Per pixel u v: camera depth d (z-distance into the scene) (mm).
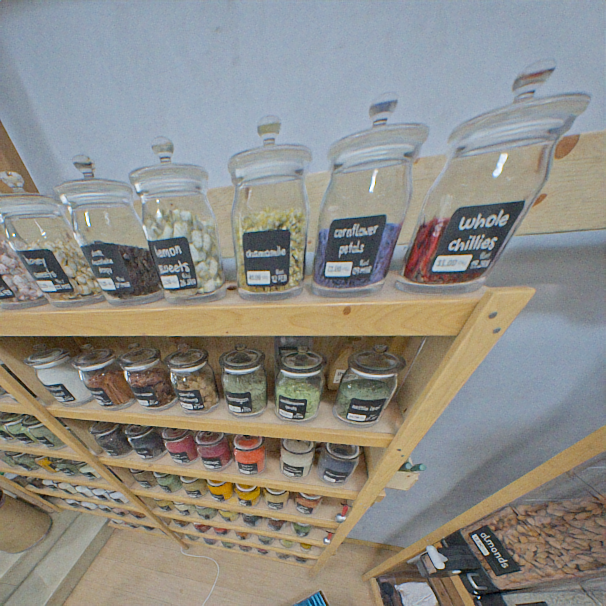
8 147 415
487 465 855
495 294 253
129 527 1786
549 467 499
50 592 1476
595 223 320
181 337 686
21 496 1502
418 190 330
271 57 334
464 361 312
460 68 312
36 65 383
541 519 561
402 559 1068
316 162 399
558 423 670
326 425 522
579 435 685
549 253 422
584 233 396
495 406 671
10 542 1407
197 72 356
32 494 1500
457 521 748
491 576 616
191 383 549
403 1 288
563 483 742
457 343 305
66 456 916
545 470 506
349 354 553
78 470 1152
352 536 1659
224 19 320
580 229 327
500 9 280
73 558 1628
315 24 310
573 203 311
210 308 351
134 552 1808
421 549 931
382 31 304
